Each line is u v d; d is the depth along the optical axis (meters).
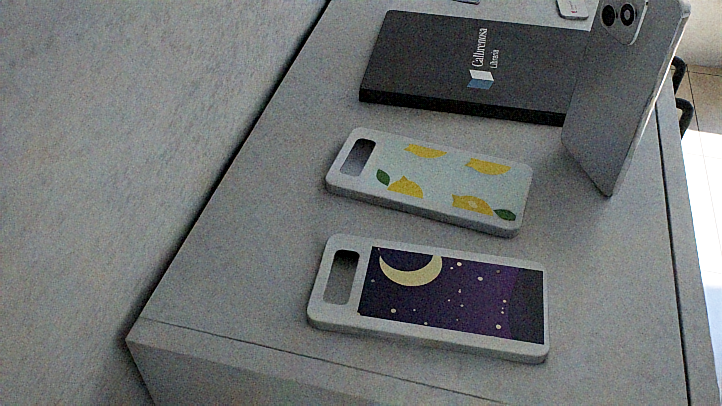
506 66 0.595
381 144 0.518
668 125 0.559
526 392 0.375
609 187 0.484
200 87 0.461
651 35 0.406
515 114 0.553
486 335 0.390
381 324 0.395
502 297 0.410
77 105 0.328
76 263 0.353
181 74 0.430
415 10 0.697
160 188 0.430
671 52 0.396
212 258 0.446
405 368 0.386
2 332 0.305
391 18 0.657
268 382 0.389
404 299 0.408
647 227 0.469
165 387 0.433
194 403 0.439
